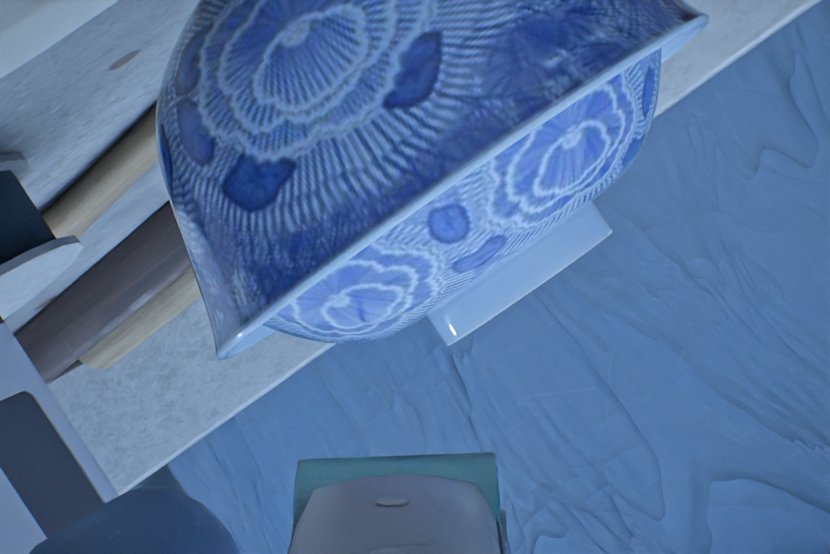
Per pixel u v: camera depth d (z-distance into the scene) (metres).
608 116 0.309
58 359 0.663
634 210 0.997
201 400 0.797
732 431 1.011
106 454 0.840
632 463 1.048
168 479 1.255
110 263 0.634
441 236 0.302
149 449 0.824
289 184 0.298
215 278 0.318
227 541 0.182
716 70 0.620
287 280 0.299
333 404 1.156
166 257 0.619
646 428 1.040
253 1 0.306
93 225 0.560
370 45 0.294
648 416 1.039
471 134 0.288
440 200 0.298
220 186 0.309
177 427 0.810
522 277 0.322
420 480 0.125
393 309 0.316
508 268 0.322
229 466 1.209
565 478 1.061
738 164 0.936
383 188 0.290
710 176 0.952
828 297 0.939
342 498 0.122
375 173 0.291
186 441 0.810
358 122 0.293
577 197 0.314
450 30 0.294
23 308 0.628
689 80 0.626
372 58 0.294
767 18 0.604
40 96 0.365
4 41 0.194
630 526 1.054
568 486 1.061
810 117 0.911
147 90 0.427
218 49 0.308
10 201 0.389
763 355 0.979
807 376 0.970
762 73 0.914
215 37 0.309
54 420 0.313
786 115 0.915
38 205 0.472
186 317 0.786
